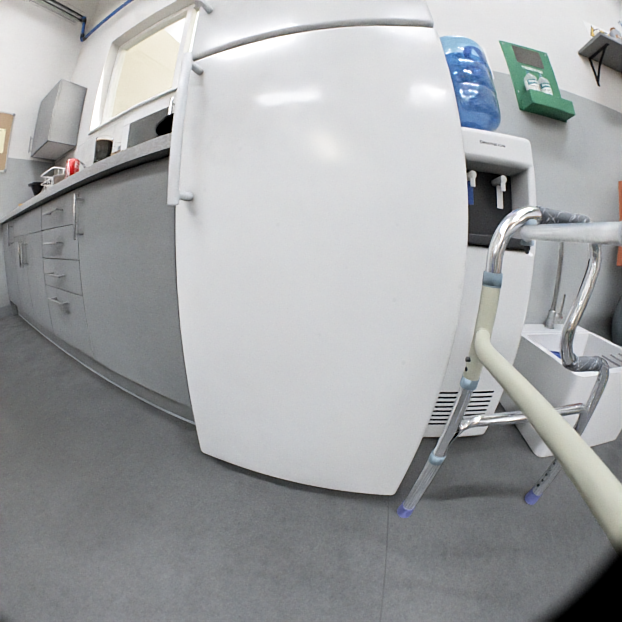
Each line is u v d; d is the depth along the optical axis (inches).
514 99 22.90
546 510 6.98
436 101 11.23
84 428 23.54
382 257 14.17
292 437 18.12
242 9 14.28
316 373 16.62
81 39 56.61
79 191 28.48
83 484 15.14
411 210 13.14
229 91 15.95
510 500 10.49
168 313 24.16
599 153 16.21
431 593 5.59
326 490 18.91
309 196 15.21
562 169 21.38
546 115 20.31
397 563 9.24
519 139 15.61
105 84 58.39
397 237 13.68
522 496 10.10
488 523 9.45
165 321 24.50
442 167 11.98
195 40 16.27
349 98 13.24
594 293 20.60
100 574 6.75
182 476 20.09
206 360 19.86
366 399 15.56
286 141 15.16
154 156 21.70
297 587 8.61
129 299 26.29
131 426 26.59
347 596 7.32
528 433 16.74
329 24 12.54
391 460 15.31
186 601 6.72
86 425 24.22
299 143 14.89
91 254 28.47
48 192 30.41
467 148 18.39
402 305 14.06
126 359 28.55
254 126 15.73
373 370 15.17
